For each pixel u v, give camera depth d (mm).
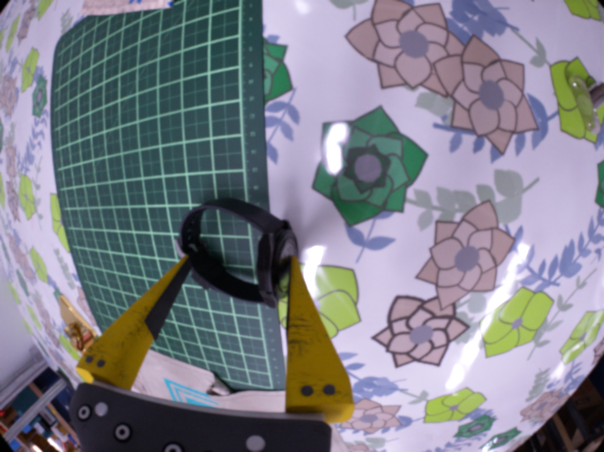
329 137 164
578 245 144
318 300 202
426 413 226
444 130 149
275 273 147
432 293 183
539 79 119
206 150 179
